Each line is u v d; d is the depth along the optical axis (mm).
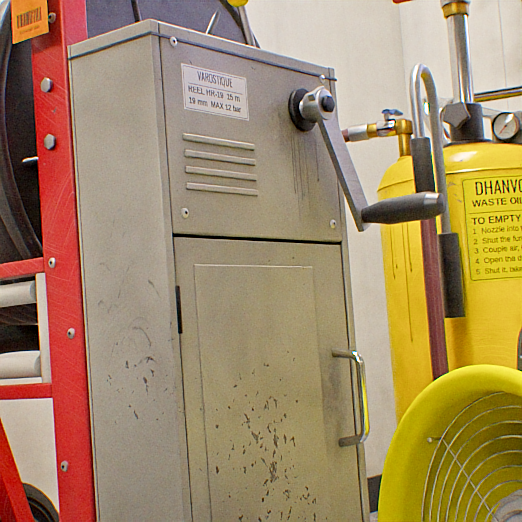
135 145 1056
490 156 1783
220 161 1107
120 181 1069
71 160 1134
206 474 1046
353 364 1257
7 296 1196
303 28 2819
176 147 1057
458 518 1087
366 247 2947
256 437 1108
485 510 1103
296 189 1204
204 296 1068
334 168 1267
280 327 1157
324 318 1224
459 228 1776
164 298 1031
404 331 1847
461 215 1776
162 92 1051
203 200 1081
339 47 2943
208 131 1097
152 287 1040
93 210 1092
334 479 1208
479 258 1765
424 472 1053
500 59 3017
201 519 1035
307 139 1230
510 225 1767
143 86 1051
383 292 2991
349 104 2953
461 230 1775
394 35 3179
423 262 1640
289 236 1185
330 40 2912
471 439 1057
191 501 1027
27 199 1179
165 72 1056
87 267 1096
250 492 1092
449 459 1060
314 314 1208
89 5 1281
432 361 1611
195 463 1036
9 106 1173
